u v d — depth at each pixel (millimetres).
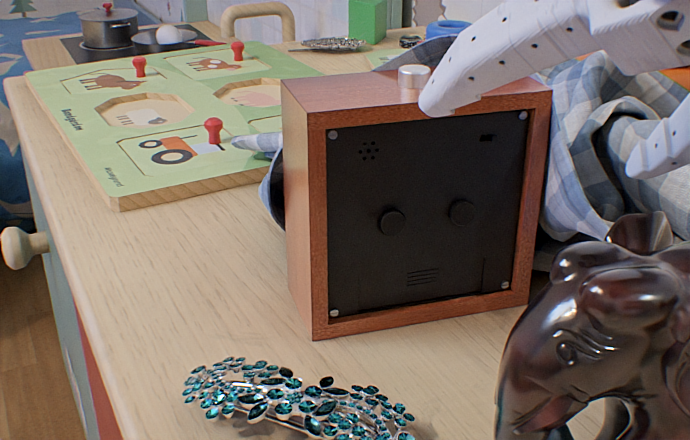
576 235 366
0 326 1511
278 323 341
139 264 388
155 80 644
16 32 2076
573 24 179
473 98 210
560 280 210
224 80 640
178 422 284
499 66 197
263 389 277
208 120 504
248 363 315
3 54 1878
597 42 171
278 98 613
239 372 310
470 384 302
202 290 366
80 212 442
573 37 183
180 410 290
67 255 398
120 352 322
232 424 283
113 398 301
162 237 414
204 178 459
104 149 503
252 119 552
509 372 212
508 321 341
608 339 199
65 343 677
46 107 590
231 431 279
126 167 476
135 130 535
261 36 1285
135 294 363
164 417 286
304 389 300
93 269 384
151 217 435
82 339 458
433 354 320
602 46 171
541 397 207
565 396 205
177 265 387
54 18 2233
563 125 407
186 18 1518
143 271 382
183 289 367
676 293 198
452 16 833
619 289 195
